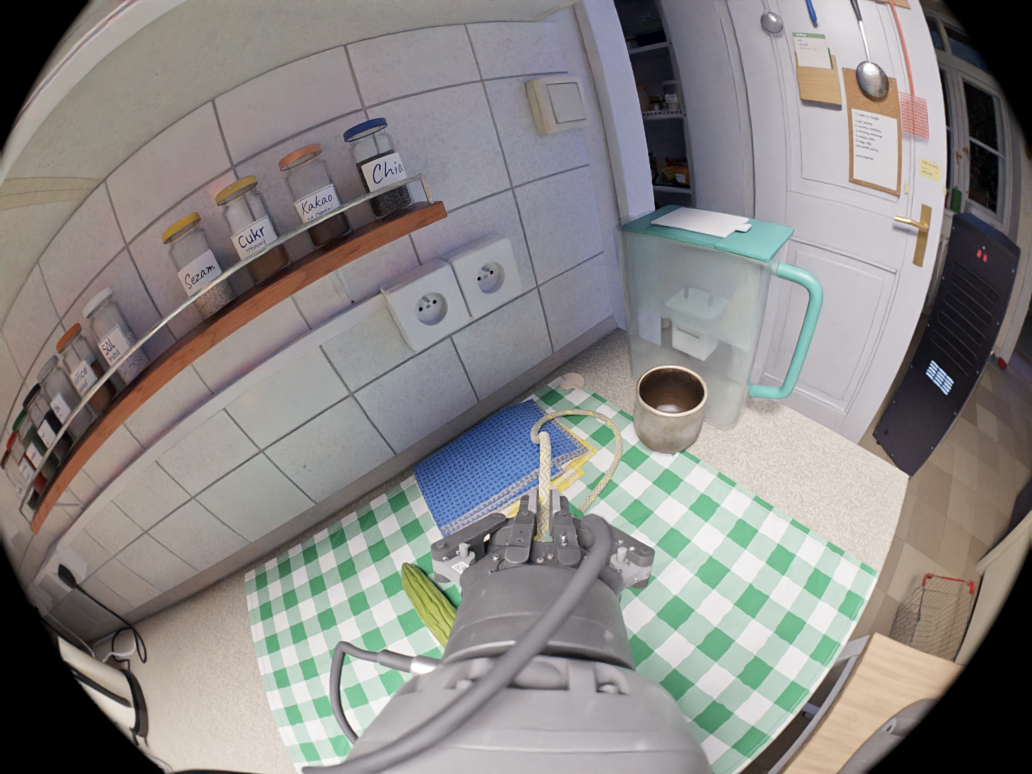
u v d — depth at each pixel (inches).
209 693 5.51
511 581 4.34
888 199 18.59
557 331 22.14
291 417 14.07
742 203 37.35
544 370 22.33
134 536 8.67
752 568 9.41
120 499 8.07
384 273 14.53
